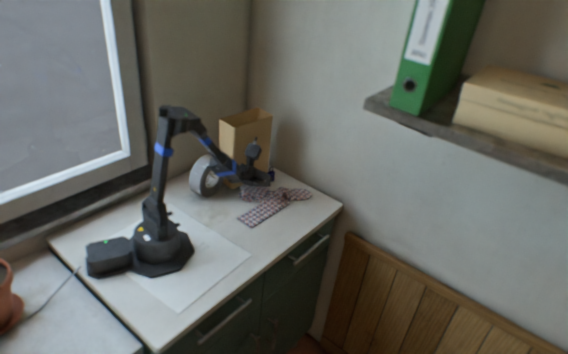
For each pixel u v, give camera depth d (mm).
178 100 1416
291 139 1627
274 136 1682
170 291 1100
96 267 1102
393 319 1629
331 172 1559
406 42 892
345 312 1802
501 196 1179
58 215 1237
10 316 1019
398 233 1467
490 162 1162
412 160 1319
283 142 1662
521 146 855
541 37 976
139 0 1183
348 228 1614
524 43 1001
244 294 1236
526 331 1281
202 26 1362
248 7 1488
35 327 1018
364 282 1654
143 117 1417
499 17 1014
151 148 1468
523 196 1140
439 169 1271
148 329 997
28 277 1144
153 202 1109
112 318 1059
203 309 1062
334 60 1362
